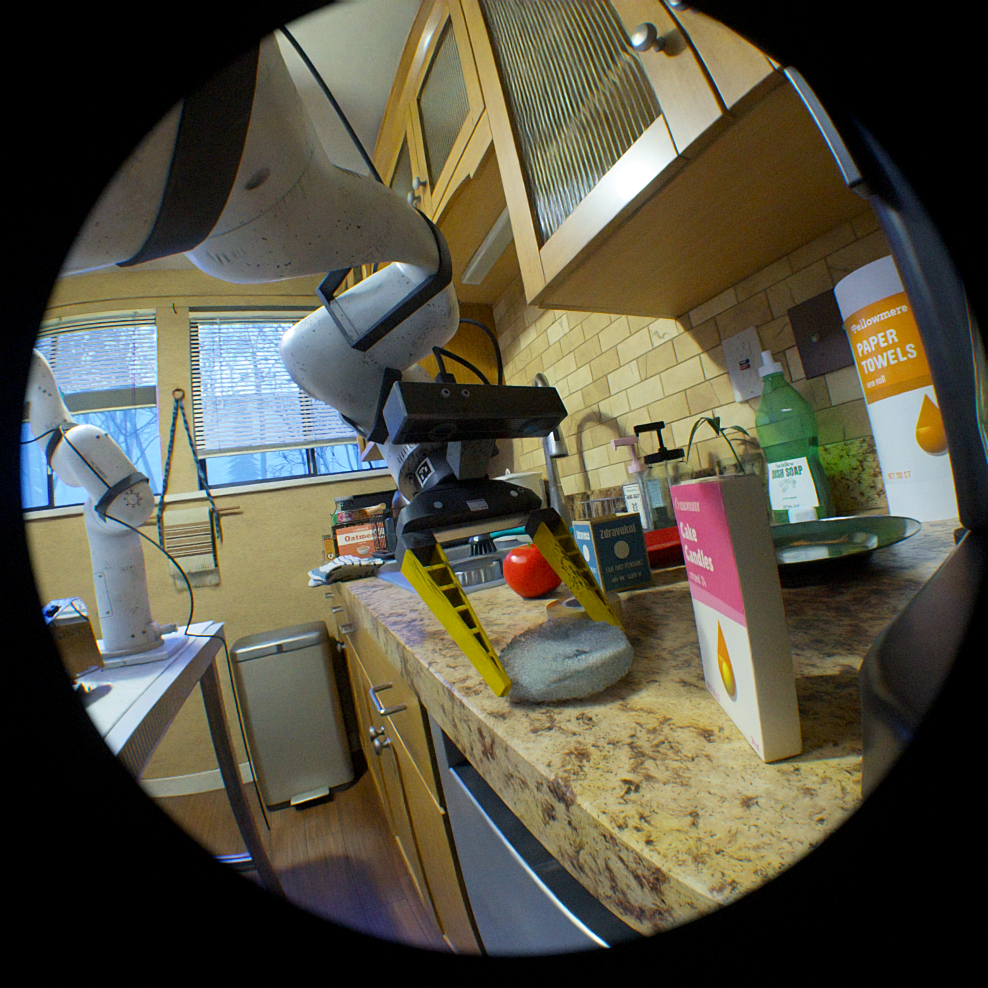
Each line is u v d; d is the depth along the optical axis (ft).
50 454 1.980
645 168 1.393
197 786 5.110
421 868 2.363
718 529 0.456
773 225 1.722
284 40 3.220
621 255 1.828
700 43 1.090
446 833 1.449
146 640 2.237
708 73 1.131
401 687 1.782
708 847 0.312
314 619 6.334
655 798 0.396
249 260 0.574
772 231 1.772
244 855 2.950
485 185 3.007
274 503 6.364
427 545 0.829
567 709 0.631
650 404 2.986
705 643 0.574
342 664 6.392
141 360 5.771
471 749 0.727
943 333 0.537
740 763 0.416
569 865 0.450
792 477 1.846
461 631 0.722
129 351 5.711
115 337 5.627
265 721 4.902
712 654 0.549
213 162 0.283
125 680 1.724
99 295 5.585
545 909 0.767
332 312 0.968
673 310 2.547
